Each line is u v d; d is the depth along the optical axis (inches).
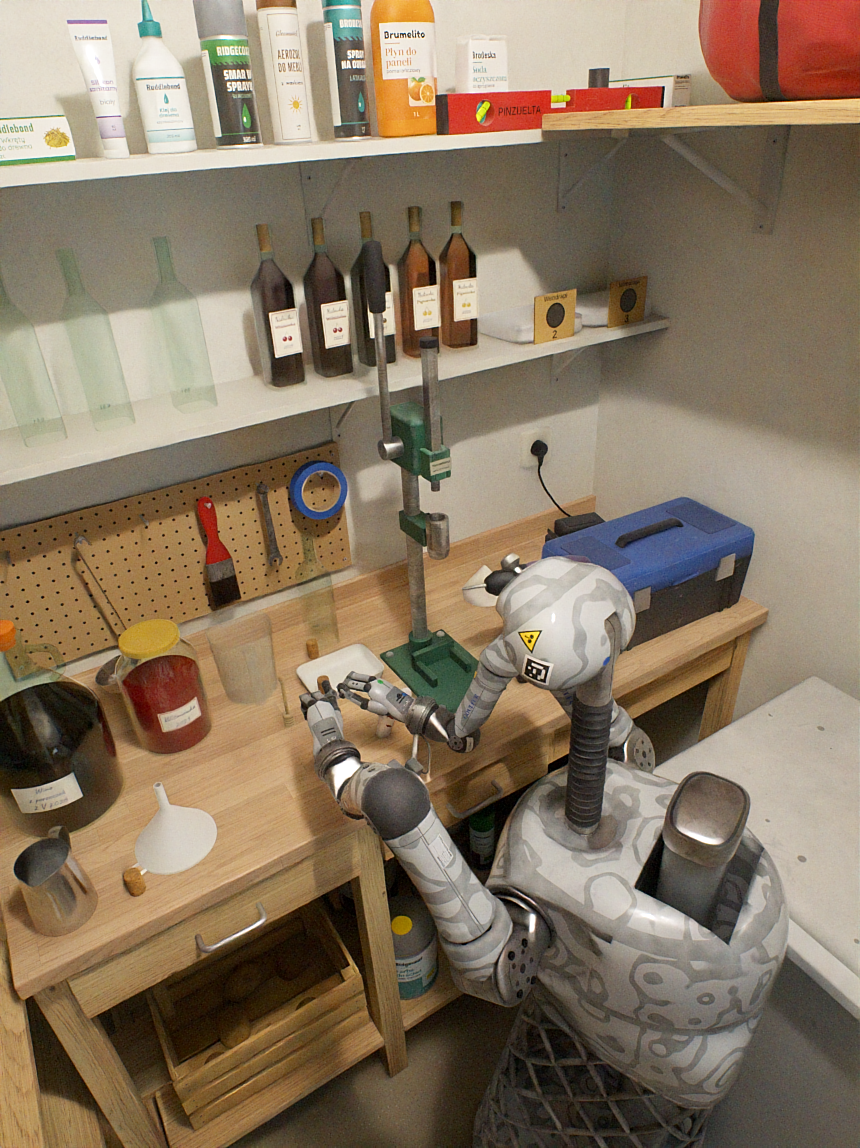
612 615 30.33
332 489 59.94
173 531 54.36
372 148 40.74
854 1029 39.30
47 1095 47.90
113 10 40.26
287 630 63.15
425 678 55.63
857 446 51.51
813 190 48.56
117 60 41.31
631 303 59.75
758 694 66.42
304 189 49.28
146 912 40.87
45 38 39.27
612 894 32.26
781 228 51.23
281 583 61.21
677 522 59.88
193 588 57.18
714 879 31.15
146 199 44.99
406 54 43.65
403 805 29.83
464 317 54.32
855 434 51.37
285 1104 57.71
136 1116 48.65
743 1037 33.05
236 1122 56.69
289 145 41.25
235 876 42.60
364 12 46.83
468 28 50.62
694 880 31.37
